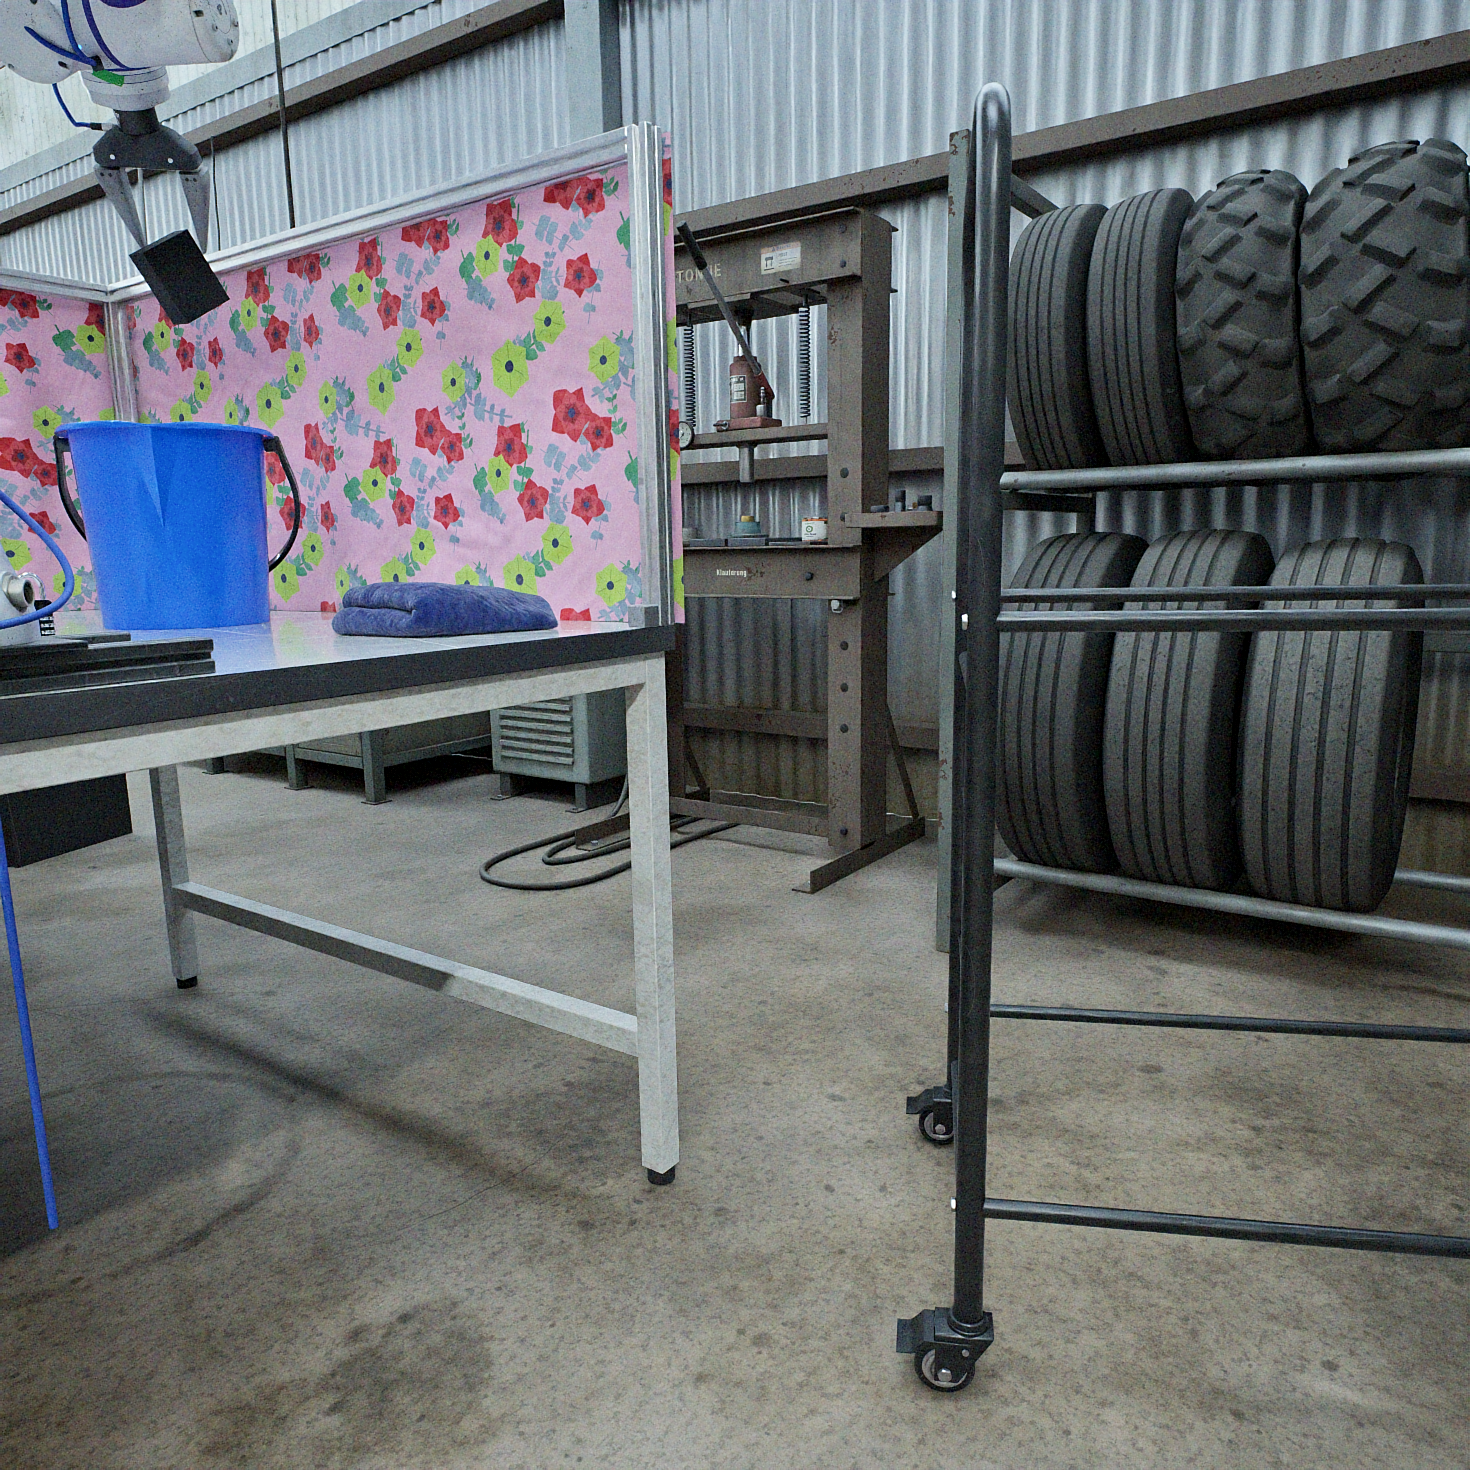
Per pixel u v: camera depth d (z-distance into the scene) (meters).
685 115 3.555
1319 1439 1.060
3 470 1.910
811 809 3.606
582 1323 1.236
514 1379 1.154
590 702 3.578
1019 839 2.368
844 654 2.861
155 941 2.482
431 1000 2.130
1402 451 1.953
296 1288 1.303
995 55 2.973
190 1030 2.015
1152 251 2.043
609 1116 1.684
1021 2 2.911
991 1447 1.057
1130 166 2.822
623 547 1.440
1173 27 2.722
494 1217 1.435
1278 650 1.978
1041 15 2.879
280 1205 1.469
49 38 1.176
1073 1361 1.166
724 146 3.492
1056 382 2.166
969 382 1.392
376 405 1.681
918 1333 1.125
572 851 3.158
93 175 5.385
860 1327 1.222
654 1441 1.071
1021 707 2.207
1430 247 1.801
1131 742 2.088
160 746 0.877
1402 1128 1.610
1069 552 2.305
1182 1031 1.939
